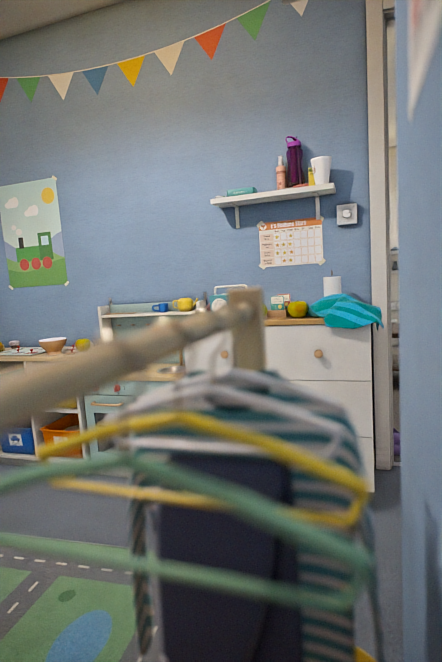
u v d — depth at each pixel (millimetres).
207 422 325
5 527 1756
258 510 232
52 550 287
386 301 1901
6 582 1417
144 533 552
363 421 1627
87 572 1437
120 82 2162
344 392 1633
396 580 1310
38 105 2332
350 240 1925
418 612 550
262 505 235
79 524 1738
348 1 1789
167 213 2187
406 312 603
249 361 542
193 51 2023
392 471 1997
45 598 1331
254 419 466
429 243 381
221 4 1951
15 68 2344
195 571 257
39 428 2291
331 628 477
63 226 2397
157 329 305
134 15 2088
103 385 226
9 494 2038
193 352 322
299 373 1678
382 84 1780
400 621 1159
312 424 378
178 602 445
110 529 1687
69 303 2462
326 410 446
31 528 1735
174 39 2043
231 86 1991
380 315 1593
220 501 238
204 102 2042
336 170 1900
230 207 2078
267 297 2086
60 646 1150
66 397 197
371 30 1764
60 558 1521
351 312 1585
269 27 1901
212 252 2141
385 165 1835
